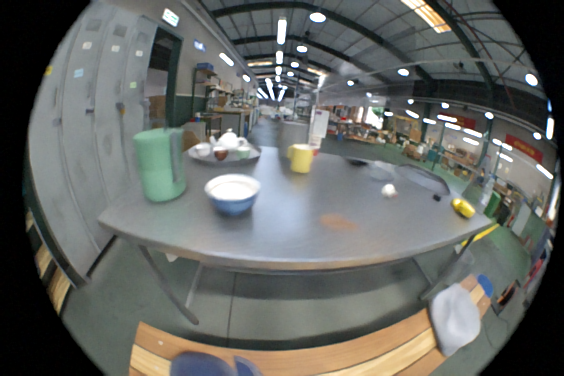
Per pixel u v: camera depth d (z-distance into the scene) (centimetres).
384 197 51.6
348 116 2271.4
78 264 27.5
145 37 67.7
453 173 628.5
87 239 42.6
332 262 26.3
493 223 170.5
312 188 50.7
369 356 24.5
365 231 34.0
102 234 59.1
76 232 33.3
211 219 30.9
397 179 73.0
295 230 32.2
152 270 32.6
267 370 21.7
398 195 54.9
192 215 30.6
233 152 72.5
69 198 30.5
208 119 274.4
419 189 65.1
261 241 28.1
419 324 30.4
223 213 33.4
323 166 72.4
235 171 54.5
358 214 40.2
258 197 41.6
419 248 29.4
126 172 90.6
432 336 23.6
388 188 49.8
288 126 71.0
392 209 44.5
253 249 26.1
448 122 795.7
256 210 36.4
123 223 21.9
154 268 33.8
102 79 40.9
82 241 37.3
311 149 62.6
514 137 252.1
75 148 34.0
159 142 26.8
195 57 217.7
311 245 28.8
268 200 41.0
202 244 24.5
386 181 67.3
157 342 18.4
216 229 28.6
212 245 24.9
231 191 38.1
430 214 43.8
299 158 58.6
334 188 52.9
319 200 44.5
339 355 26.4
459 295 30.7
